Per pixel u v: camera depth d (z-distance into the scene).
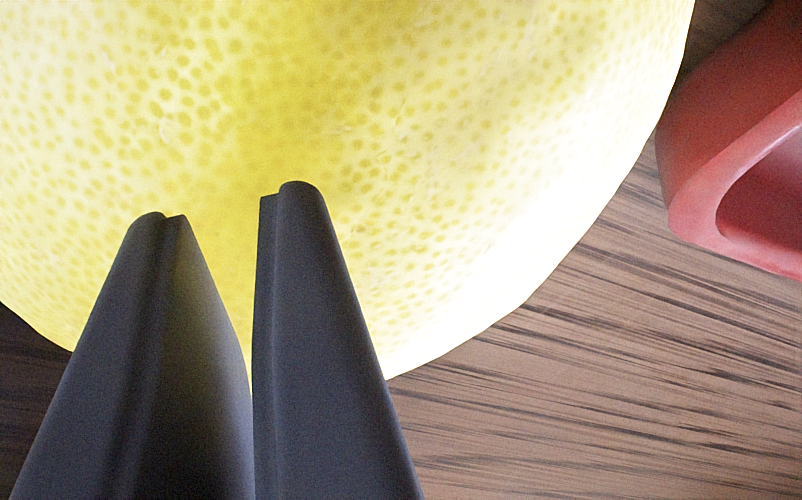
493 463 0.276
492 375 0.244
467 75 0.086
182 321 0.070
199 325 0.073
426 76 0.085
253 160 0.085
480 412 0.255
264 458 0.058
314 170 0.086
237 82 0.083
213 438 0.071
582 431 0.275
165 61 0.083
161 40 0.083
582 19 0.089
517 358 0.241
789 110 0.165
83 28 0.084
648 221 0.215
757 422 0.297
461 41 0.084
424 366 0.234
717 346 0.260
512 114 0.088
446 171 0.089
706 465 0.310
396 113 0.085
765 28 0.171
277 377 0.061
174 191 0.087
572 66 0.089
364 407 0.058
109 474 0.059
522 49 0.087
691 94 0.178
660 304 0.239
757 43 0.172
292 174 0.086
